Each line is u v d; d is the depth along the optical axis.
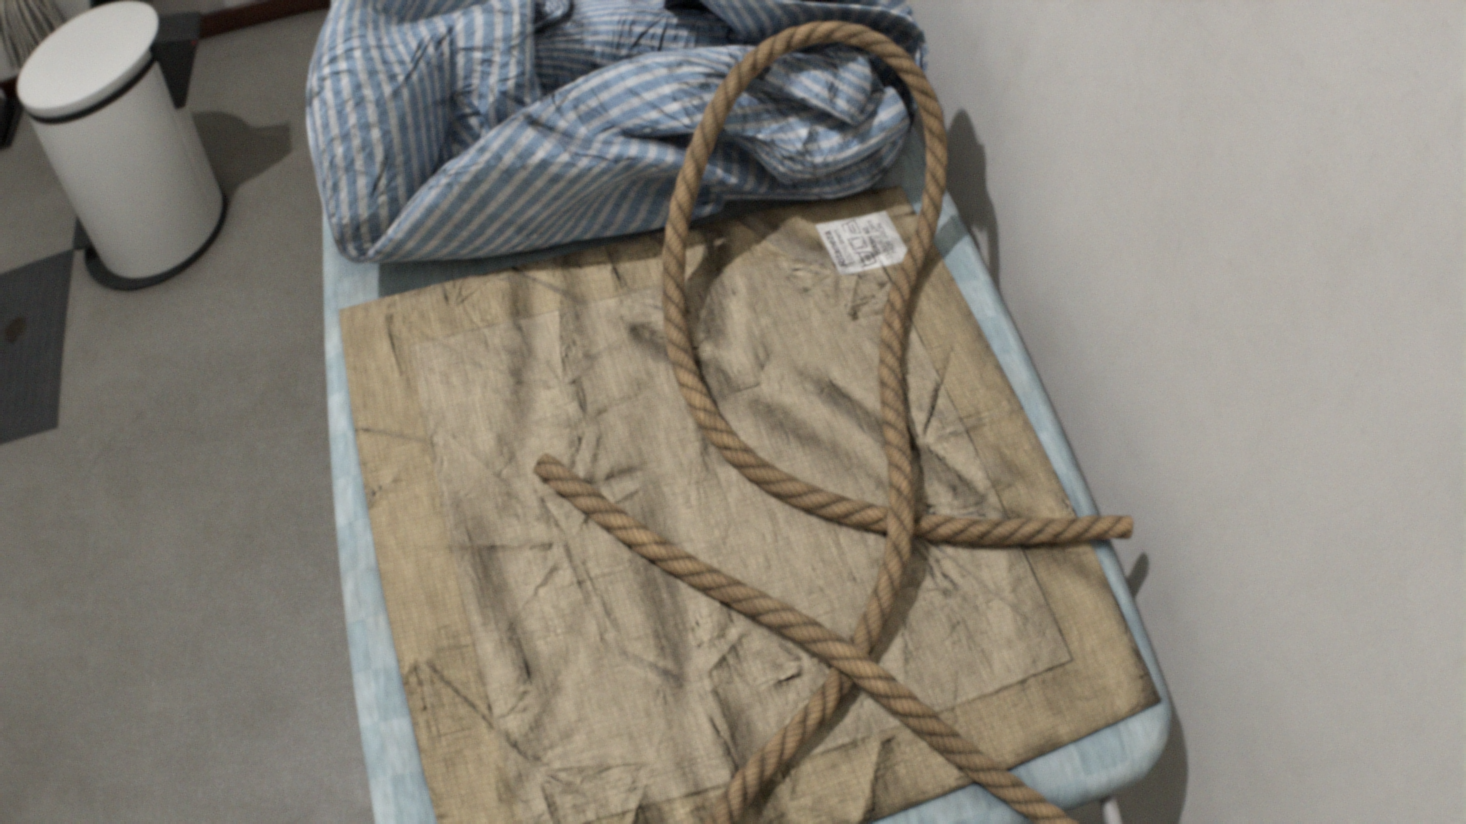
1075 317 0.494
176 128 1.399
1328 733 0.335
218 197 1.607
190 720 1.195
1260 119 0.324
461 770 0.372
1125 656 0.412
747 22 0.490
